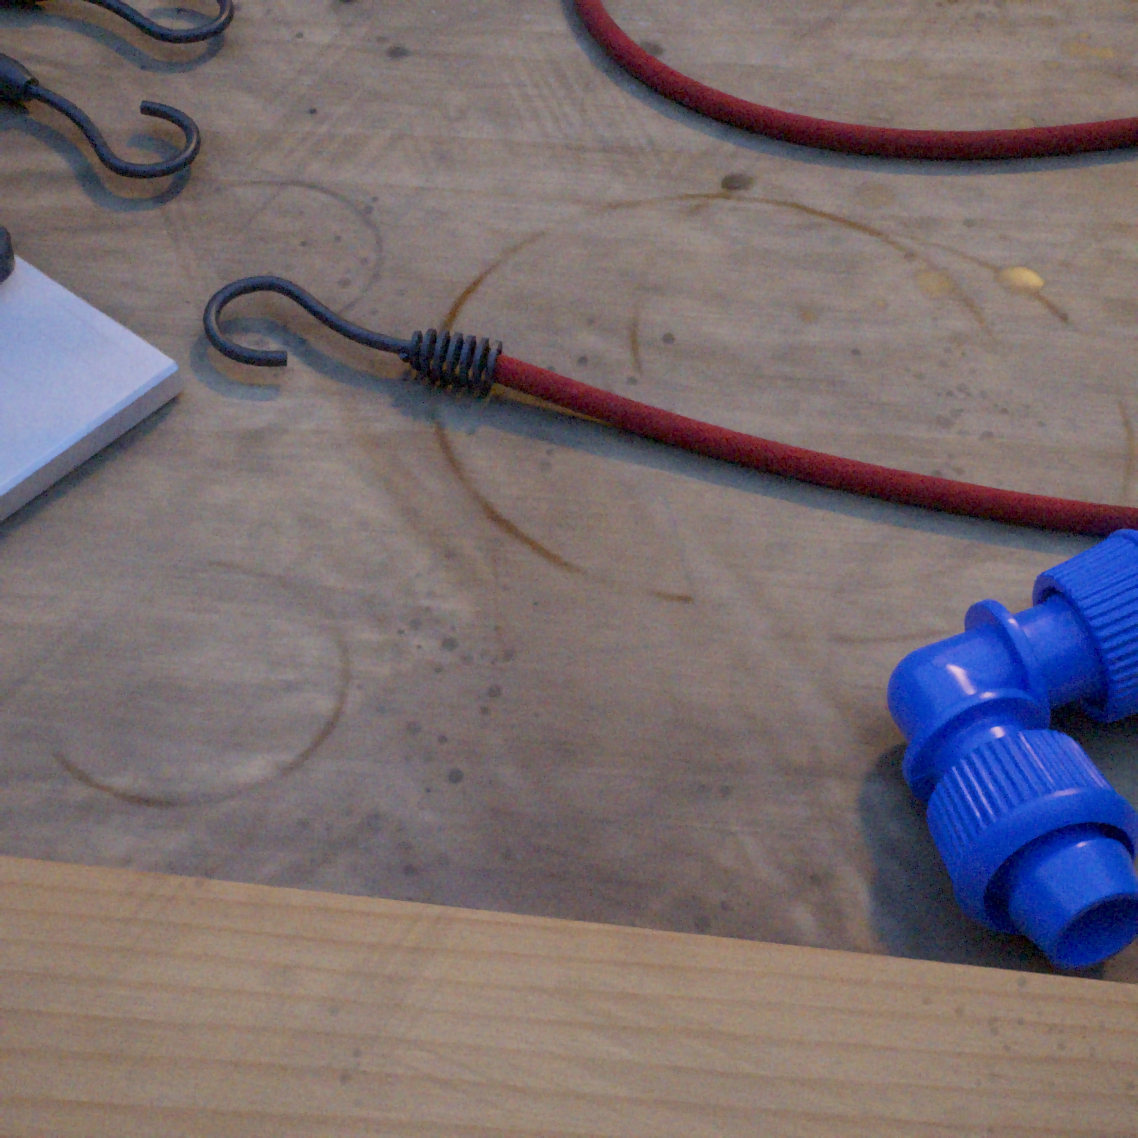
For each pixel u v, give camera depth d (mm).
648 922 520
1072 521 592
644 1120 446
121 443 614
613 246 667
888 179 687
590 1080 452
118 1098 448
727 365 635
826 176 688
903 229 673
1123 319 649
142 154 692
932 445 616
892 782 545
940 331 645
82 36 729
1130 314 650
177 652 569
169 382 618
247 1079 451
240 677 564
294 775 545
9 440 598
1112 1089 452
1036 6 743
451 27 733
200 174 686
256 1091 450
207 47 726
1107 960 514
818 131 691
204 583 583
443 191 682
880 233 671
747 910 522
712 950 471
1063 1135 445
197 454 612
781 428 620
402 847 532
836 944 516
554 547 592
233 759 548
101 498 602
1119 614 530
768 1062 455
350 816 538
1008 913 515
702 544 593
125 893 479
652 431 611
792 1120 447
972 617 548
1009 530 597
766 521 598
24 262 642
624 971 468
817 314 649
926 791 530
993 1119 447
